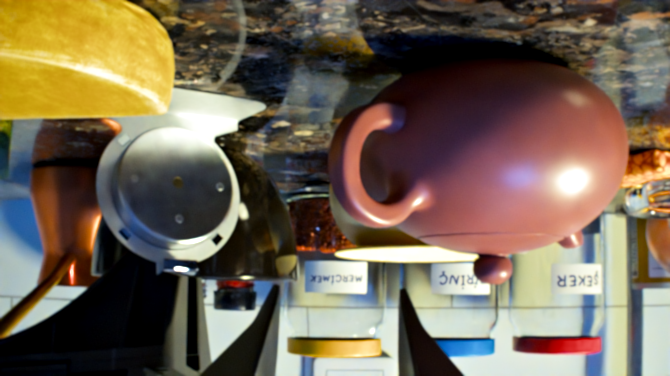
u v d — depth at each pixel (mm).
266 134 401
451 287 624
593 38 236
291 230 413
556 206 240
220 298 653
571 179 235
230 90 311
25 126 381
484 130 229
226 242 370
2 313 702
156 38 221
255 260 378
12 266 709
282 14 223
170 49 235
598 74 276
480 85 234
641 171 421
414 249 440
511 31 233
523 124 228
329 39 246
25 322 703
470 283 626
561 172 232
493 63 242
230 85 304
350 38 245
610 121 242
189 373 332
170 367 310
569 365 752
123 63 204
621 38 234
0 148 277
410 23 229
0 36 175
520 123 228
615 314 764
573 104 233
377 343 635
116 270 349
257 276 377
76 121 370
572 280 634
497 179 232
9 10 177
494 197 236
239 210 380
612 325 762
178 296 332
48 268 501
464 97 233
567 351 631
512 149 228
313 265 620
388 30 236
